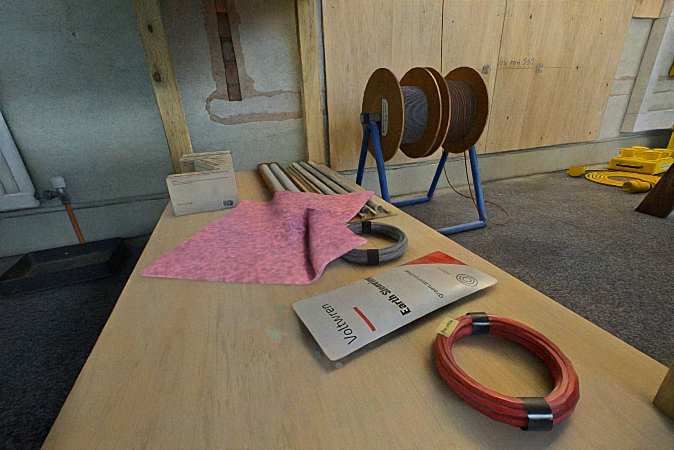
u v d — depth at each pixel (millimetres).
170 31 1026
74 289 859
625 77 1815
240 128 1201
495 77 1496
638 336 616
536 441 235
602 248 953
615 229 1075
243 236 603
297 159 1321
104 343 351
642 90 1827
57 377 580
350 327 333
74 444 247
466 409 261
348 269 479
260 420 259
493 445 233
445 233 1075
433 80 942
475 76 1019
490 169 1687
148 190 1168
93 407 277
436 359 292
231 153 1222
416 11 1256
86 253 1044
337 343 318
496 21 1392
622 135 1987
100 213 1125
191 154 1035
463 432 243
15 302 813
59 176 1021
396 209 722
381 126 1032
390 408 264
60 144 1031
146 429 256
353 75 1259
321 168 1065
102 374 311
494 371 295
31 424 496
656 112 1916
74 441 250
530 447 231
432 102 963
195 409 271
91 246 1043
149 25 923
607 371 290
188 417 264
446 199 1452
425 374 294
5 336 692
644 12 1667
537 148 1762
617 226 1097
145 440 248
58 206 1083
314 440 242
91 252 1049
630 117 1901
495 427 246
